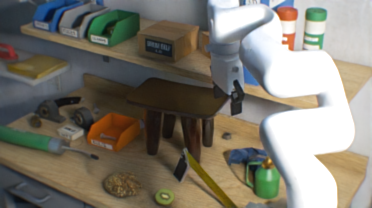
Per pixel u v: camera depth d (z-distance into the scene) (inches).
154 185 65.50
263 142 35.81
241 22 45.26
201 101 67.78
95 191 64.39
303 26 65.28
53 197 69.99
